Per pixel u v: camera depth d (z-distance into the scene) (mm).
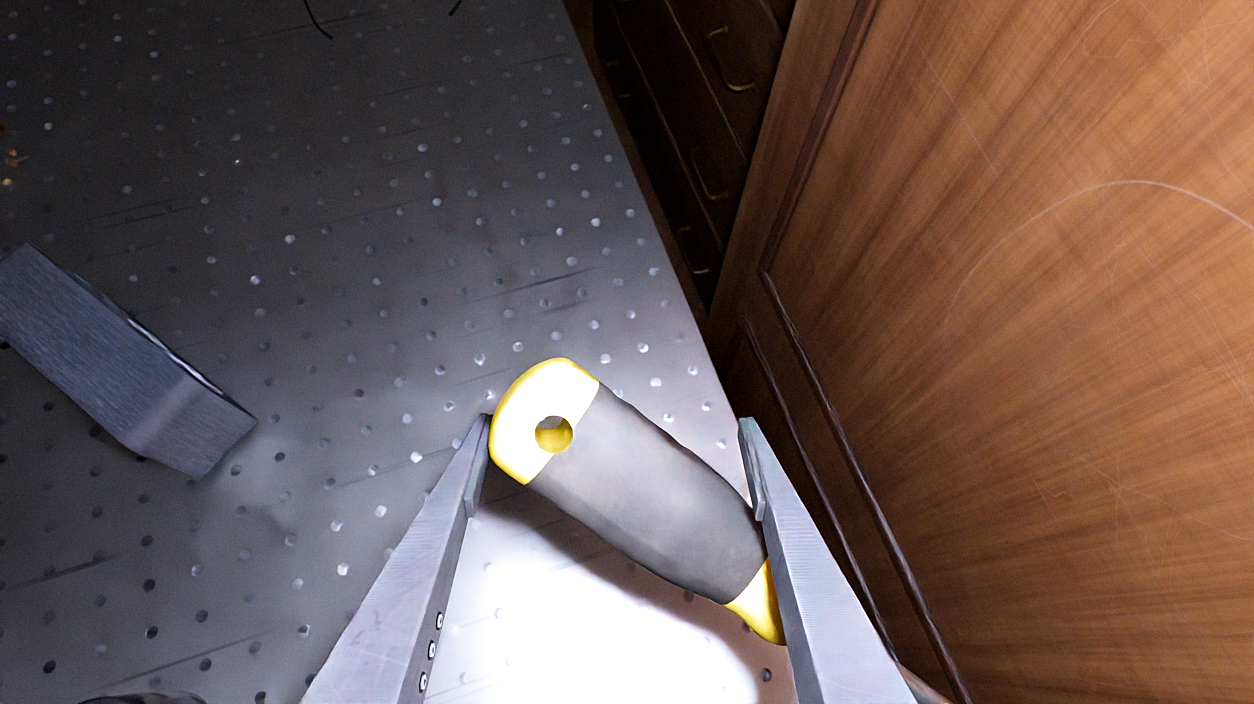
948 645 438
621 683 360
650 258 466
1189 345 220
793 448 615
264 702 352
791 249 495
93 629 363
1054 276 265
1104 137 227
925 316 357
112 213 467
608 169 495
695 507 166
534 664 362
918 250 346
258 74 521
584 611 374
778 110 451
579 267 461
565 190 486
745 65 835
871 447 462
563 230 476
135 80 515
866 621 128
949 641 435
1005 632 370
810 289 483
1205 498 230
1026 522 326
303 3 553
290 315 440
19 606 366
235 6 549
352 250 461
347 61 529
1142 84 210
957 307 329
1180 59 197
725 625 373
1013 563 345
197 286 447
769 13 742
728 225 1063
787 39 412
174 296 443
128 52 526
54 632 362
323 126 503
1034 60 245
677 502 165
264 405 416
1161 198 214
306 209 473
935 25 288
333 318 440
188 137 495
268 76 521
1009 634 367
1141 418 246
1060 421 285
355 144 497
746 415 729
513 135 505
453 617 371
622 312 448
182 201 473
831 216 423
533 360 433
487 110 514
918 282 354
